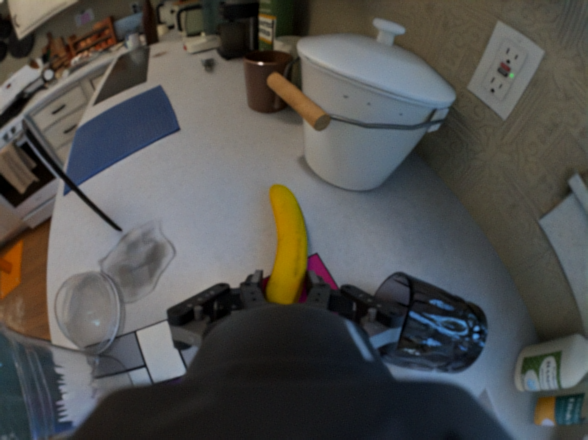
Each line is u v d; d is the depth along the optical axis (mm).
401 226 250
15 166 628
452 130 250
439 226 253
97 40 797
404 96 133
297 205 223
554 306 130
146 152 298
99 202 243
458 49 176
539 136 128
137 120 345
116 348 151
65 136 881
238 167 285
